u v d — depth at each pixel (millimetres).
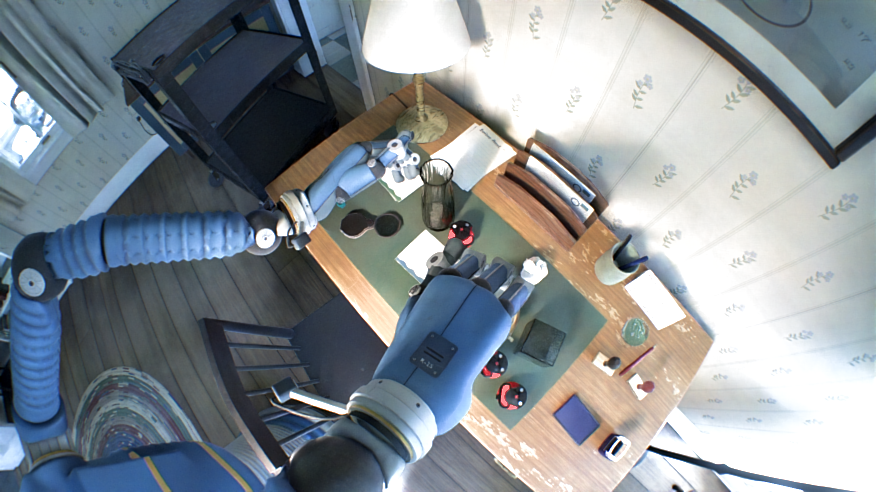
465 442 1301
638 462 1211
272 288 1541
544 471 623
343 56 2141
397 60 597
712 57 353
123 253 346
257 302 1515
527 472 624
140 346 1406
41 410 264
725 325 683
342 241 814
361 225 812
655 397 669
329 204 569
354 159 575
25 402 236
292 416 1170
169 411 1284
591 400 677
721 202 512
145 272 1567
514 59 709
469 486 1228
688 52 382
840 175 263
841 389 383
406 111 936
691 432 1157
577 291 766
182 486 500
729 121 400
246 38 1305
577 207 756
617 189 750
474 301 350
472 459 1273
